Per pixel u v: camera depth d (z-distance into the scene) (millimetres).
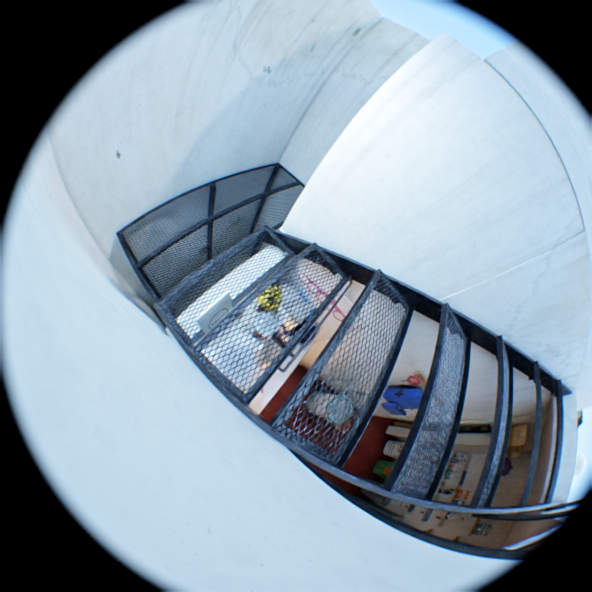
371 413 500
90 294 79
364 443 2554
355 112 906
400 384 1392
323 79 735
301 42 321
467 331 689
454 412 488
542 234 290
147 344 179
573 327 279
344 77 693
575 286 233
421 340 955
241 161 1159
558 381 372
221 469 83
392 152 470
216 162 965
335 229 828
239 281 888
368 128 445
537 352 484
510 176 276
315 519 77
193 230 922
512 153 223
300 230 946
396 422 2957
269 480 116
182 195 929
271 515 60
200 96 403
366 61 520
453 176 410
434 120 314
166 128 432
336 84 764
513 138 186
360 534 67
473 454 1576
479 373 818
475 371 830
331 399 1982
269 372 589
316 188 728
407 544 51
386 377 587
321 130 1136
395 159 483
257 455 170
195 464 66
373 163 534
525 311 468
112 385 53
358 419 495
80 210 285
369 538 61
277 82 601
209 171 989
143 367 116
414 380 1243
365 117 418
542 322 417
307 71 599
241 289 809
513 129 164
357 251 843
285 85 658
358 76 651
